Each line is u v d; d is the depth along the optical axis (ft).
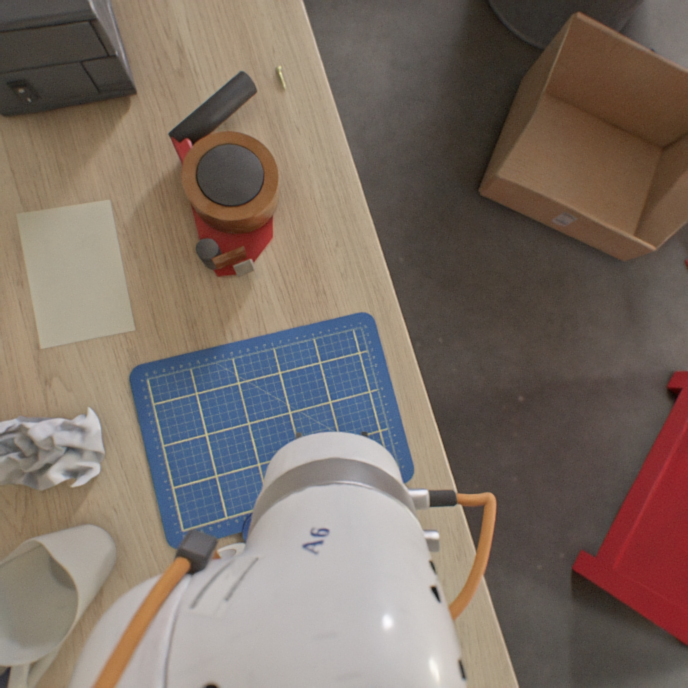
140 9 1.852
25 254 1.697
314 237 1.847
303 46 1.927
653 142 5.501
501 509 4.842
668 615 3.741
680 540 4.051
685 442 4.606
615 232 4.855
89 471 1.597
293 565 0.456
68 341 1.685
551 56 4.542
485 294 5.067
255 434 1.732
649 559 4.196
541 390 5.037
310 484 0.587
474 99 5.299
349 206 1.880
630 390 5.175
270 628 0.395
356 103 5.104
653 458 4.789
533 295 5.141
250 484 1.711
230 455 1.712
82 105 1.782
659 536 4.244
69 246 1.720
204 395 1.723
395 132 5.128
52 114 1.764
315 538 0.486
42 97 1.672
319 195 1.868
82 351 1.690
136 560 1.641
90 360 1.690
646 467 4.798
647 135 5.437
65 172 1.748
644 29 5.696
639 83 4.822
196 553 0.486
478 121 5.277
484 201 5.182
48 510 1.621
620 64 4.708
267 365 1.764
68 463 1.571
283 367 1.771
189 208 1.795
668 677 4.887
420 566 0.477
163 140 1.809
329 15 5.172
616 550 4.515
